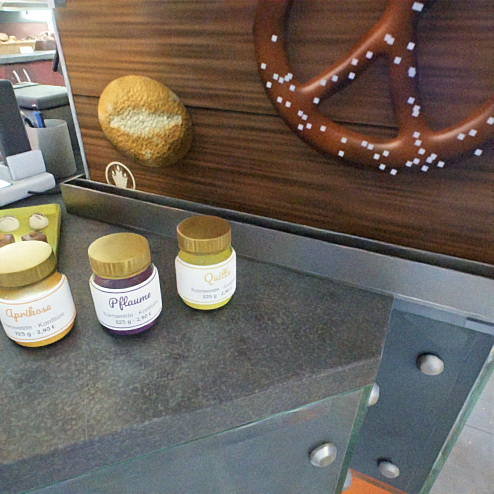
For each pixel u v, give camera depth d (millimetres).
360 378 367
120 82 505
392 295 433
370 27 356
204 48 434
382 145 401
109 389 328
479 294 389
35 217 559
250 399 328
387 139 396
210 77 447
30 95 788
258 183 488
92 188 606
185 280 393
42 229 566
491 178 373
